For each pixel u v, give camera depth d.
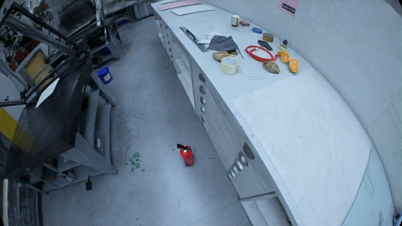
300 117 0.542
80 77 0.922
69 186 1.061
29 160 0.403
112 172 1.183
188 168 1.307
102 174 1.227
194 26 1.190
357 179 0.304
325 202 0.306
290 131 0.504
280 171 0.414
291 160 0.432
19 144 0.441
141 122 1.643
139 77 2.186
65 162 0.836
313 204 0.317
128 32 3.823
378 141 0.325
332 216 0.261
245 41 0.974
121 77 2.241
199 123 1.611
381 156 0.285
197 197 1.139
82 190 1.072
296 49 0.914
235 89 0.653
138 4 4.140
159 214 1.036
